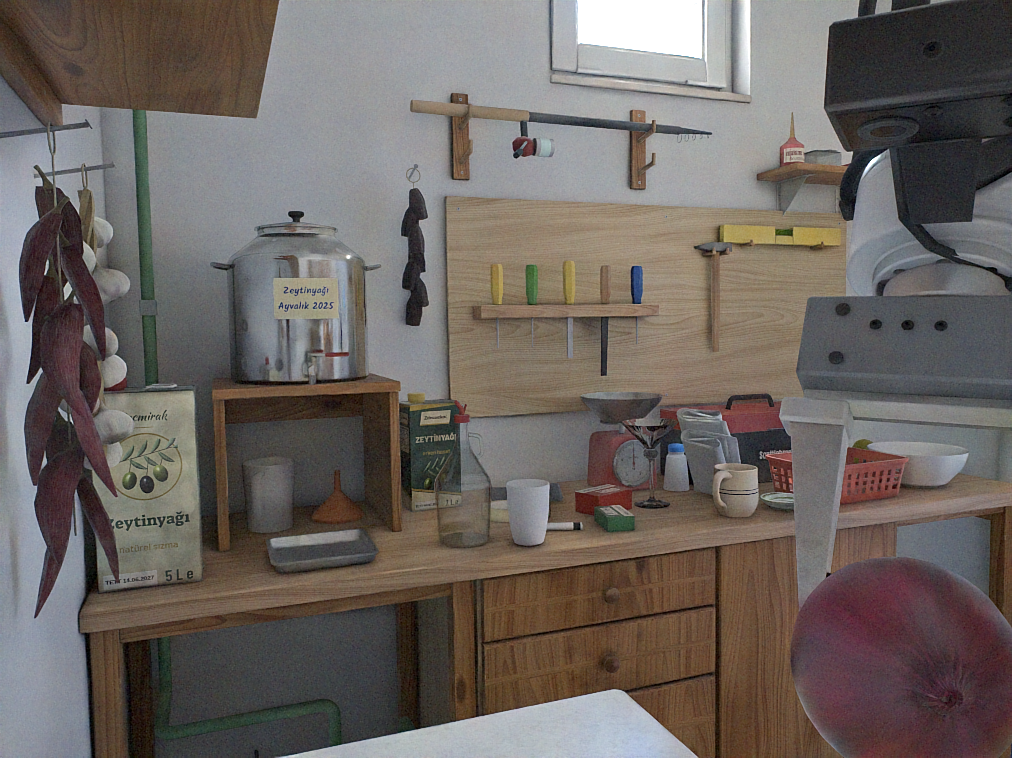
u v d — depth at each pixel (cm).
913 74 25.3
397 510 152.1
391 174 179.2
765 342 217.3
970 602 26.4
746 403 213.9
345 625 181.2
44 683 90.5
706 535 150.0
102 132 158.0
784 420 36.2
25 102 91.2
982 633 25.6
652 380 205.0
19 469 83.2
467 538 147.1
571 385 196.7
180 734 144.7
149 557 121.7
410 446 167.7
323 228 151.5
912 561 28.0
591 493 163.6
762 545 158.0
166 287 163.7
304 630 177.9
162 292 163.5
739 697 158.0
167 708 152.7
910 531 242.8
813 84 220.2
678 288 206.3
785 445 194.8
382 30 176.7
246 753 174.8
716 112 209.4
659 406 208.1
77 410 75.6
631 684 148.8
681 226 205.6
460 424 188.5
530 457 195.5
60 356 76.0
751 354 215.8
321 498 177.6
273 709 151.3
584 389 198.1
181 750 169.9
